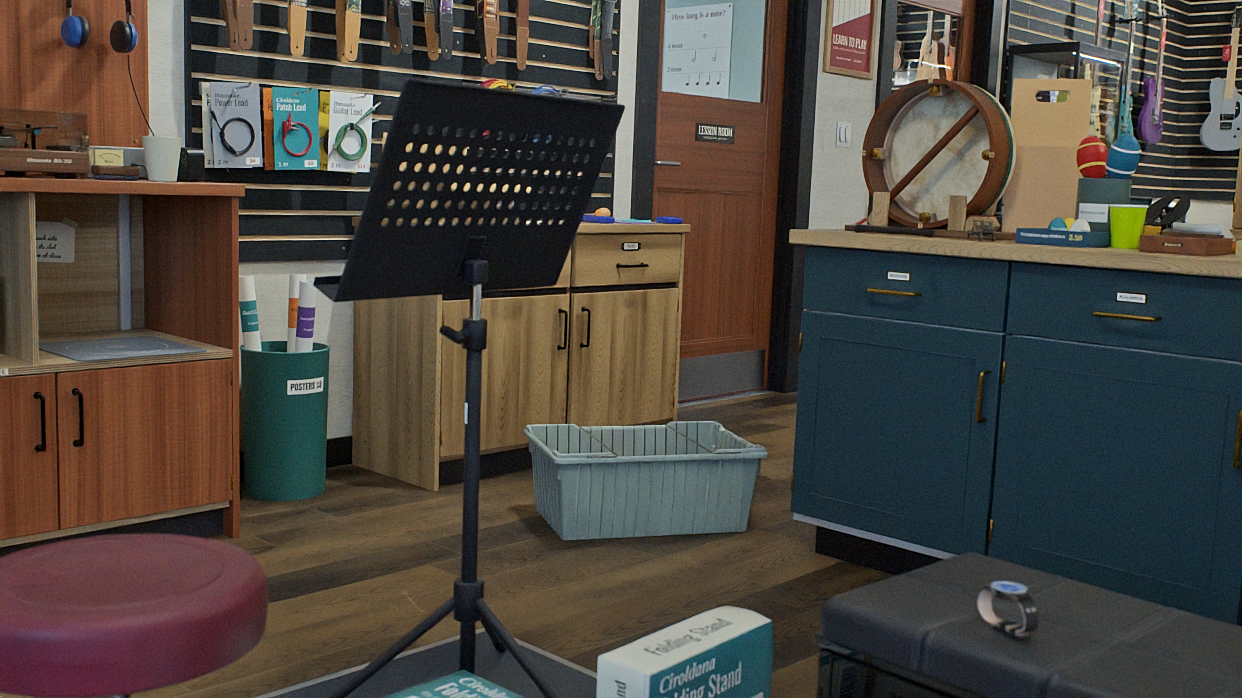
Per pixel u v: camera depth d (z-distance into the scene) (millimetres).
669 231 4260
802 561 3113
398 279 1770
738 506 3334
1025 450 2693
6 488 2699
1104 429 2567
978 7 6633
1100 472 2579
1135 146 2739
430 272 1816
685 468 3261
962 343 2780
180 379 2963
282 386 3441
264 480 3486
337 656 2390
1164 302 2463
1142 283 2491
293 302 3612
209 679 2260
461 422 3707
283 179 3657
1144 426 2508
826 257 3020
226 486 3086
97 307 3285
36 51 3108
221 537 3126
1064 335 2613
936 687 1310
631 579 2920
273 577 2836
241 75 3519
